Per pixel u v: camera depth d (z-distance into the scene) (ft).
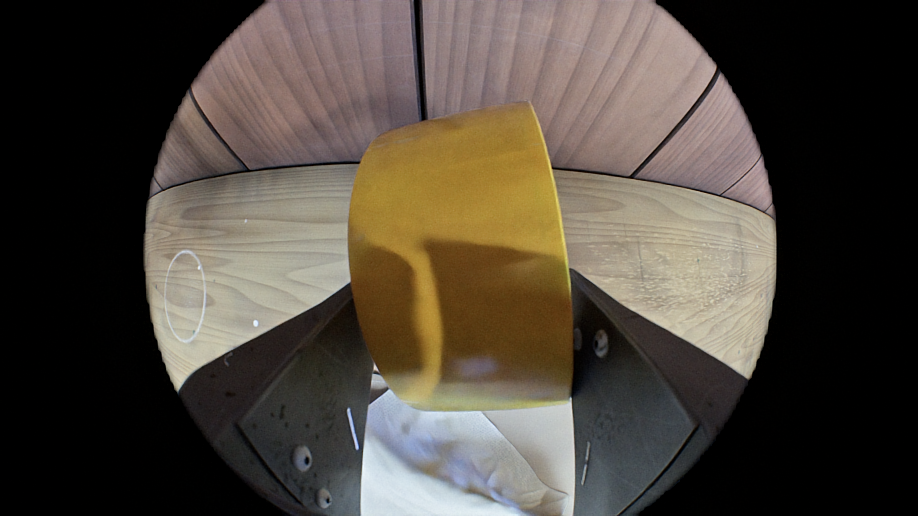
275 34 0.344
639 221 0.764
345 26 0.374
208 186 0.739
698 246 0.755
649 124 0.579
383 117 0.617
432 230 0.227
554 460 0.576
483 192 0.224
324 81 0.493
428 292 0.226
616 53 0.408
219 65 0.346
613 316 0.203
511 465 0.566
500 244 0.214
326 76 0.481
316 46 0.403
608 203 0.772
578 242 0.736
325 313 0.211
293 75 0.460
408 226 0.232
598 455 0.186
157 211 0.705
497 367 0.233
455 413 0.601
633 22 0.323
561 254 0.205
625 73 0.450
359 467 0.225
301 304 0.662
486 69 0.490
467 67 0.486
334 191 0.745
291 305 0.660
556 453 0.581
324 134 0.657
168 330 0.593
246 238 0.699
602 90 0.508
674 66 0.387
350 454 0.212
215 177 0.749
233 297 0.653
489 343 0.225
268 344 0.164
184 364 0.573
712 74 0.341
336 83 0.504
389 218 0.238
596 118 0.594
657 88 0.463
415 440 0.547
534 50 0.437
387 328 0.238
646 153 0.691
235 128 0.571
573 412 0.253
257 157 0.711
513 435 0.594
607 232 0.748
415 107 0.591
